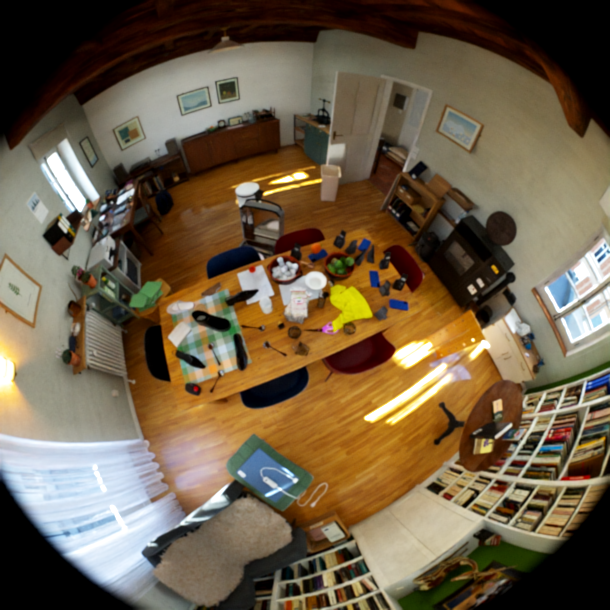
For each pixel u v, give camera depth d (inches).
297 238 73.06
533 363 60.42
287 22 26.10
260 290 61.35
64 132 30.75
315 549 41.95
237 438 67.75
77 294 55.61
